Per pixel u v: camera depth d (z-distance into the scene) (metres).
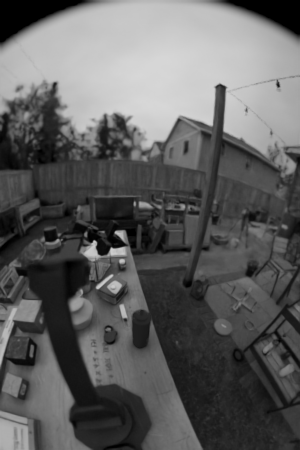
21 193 3.225
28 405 0.154
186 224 2.798
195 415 0.608
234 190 6.510
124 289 0.622
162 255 2.714
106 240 0.469
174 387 0.304
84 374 0.151
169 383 0.315
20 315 0.344
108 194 5.088
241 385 0.780
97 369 0.328
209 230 2.953
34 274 0.154
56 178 4.149
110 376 0.316
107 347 0.402
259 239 4.376
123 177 4.932
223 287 2.009
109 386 0.282
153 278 2.081
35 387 0.212
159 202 3.233
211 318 1.497
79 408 0.129
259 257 3.068
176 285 1.985
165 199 2.551
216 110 0.944
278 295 1.842
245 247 3.534
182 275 2.205
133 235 2.688
